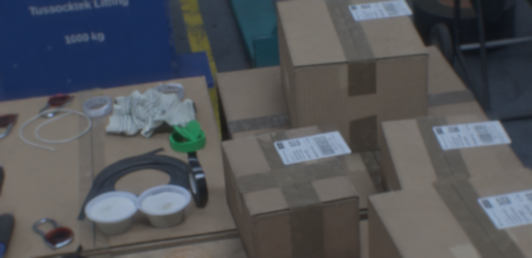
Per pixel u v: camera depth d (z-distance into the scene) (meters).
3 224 1.676
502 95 3.759
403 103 1.820
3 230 1.657
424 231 1.326
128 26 3.354
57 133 1.996
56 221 1.729
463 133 1.651
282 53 1.986
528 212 1.344
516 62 3.984
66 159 1.907
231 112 2.024
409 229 1.332
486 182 1.416
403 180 1.546
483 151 1.603
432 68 2.133
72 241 1.676
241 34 4.263
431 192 1.403
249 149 1.655
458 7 3.790
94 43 3.363
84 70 3.402
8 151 1.947
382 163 1.723
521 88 3.797
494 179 1.421
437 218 1.349
